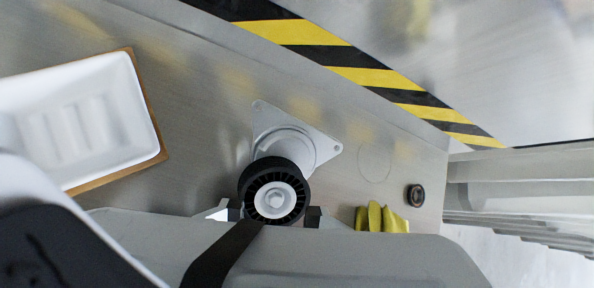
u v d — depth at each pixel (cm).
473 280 10.9
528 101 24.7
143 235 12.1
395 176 38.2
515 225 131.3
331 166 33.5
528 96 24.0
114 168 19.1
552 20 15.6
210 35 27.2
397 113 35.4
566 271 299.0
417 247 13.4
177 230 12.9
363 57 25.5
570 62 18.4
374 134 37.1
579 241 155.1
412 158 40.1
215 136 27.7
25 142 18.3
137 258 10.8
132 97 20.4
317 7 20.6
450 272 11.5
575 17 15.0
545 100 23.7
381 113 36.6
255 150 24.9
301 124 25.0
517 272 235.6
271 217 24.2
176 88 26.3
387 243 13.6
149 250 11.2
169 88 26.0
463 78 24.5
